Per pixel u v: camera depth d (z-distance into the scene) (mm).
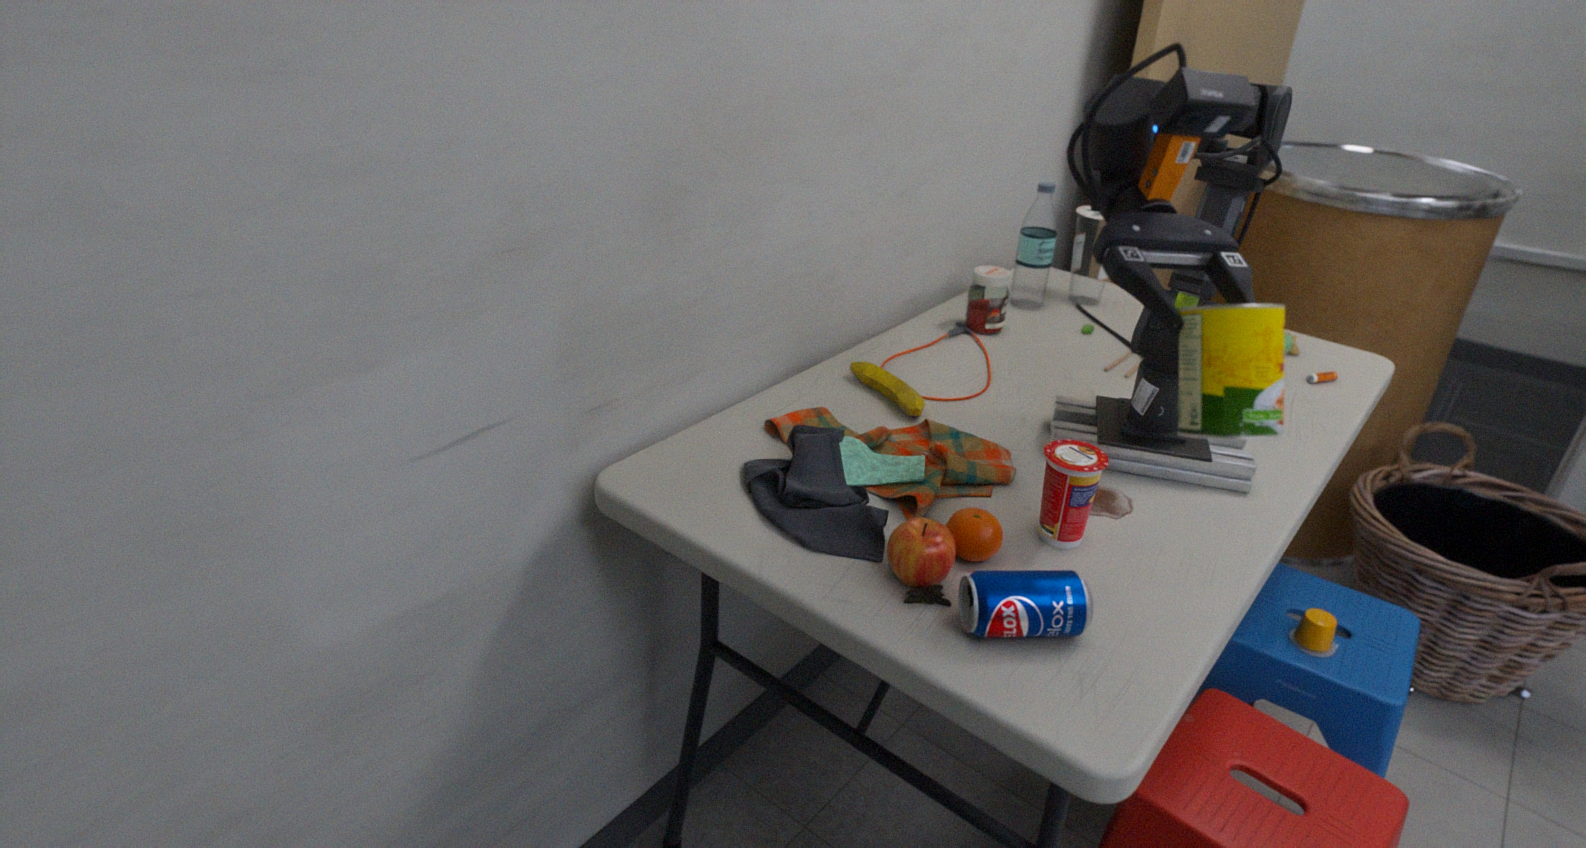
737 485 1178
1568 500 2485
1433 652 1906
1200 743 1220
